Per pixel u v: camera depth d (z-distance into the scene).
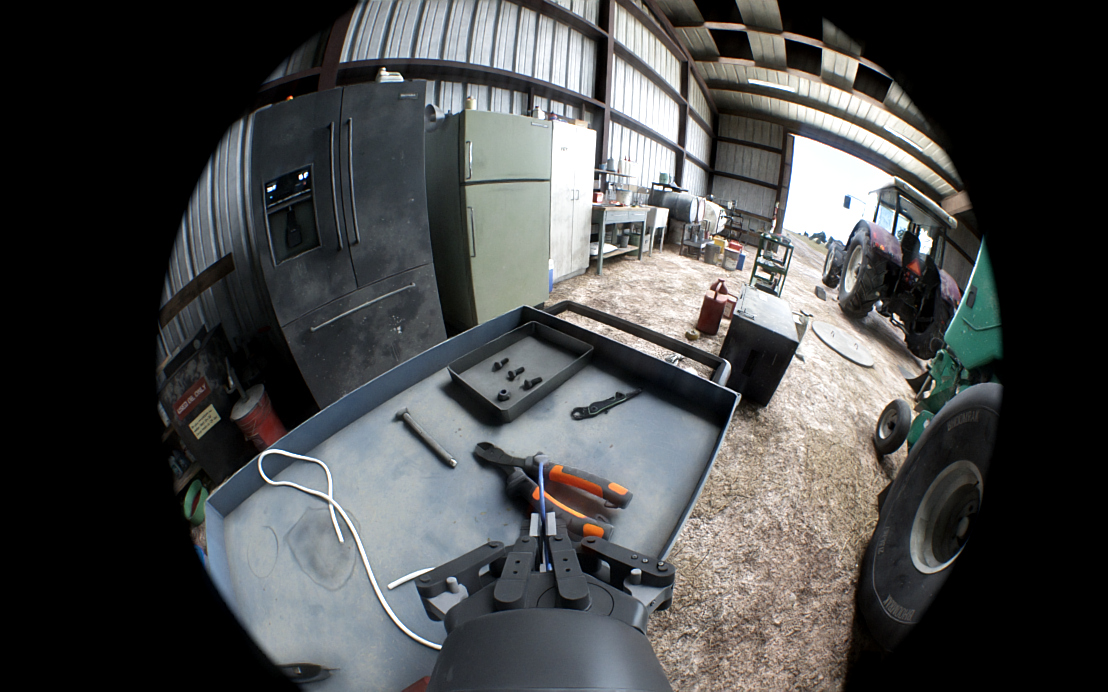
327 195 0.715
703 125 5.889
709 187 8.192
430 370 0.433
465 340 0.474
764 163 6.451
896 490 0.617
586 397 0.414
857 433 1.307
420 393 0.399
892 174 3.138
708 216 5.755
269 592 0.090
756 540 0.876
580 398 0.412
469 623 0.054
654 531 0.250
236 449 0.739
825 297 3.956
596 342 0.486
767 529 0.908
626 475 0.307
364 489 0.252
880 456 1.104
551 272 2.768
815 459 1.186
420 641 0.132
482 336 0.503
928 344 1.960
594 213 3.083
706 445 0.343
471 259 1.635
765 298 1.782
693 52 3.564
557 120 2.051
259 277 1.033
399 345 1.376
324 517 0.205
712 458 0.284
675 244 5.900
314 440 0.278
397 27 0.655
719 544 0.886
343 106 0.513
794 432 1.368
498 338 0.484
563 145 2.217
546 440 0.346
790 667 0.366
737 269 4.570
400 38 0.782
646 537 0.244
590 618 0.058
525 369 0.457
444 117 1.144
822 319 3.057
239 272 0.845
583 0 1.464
